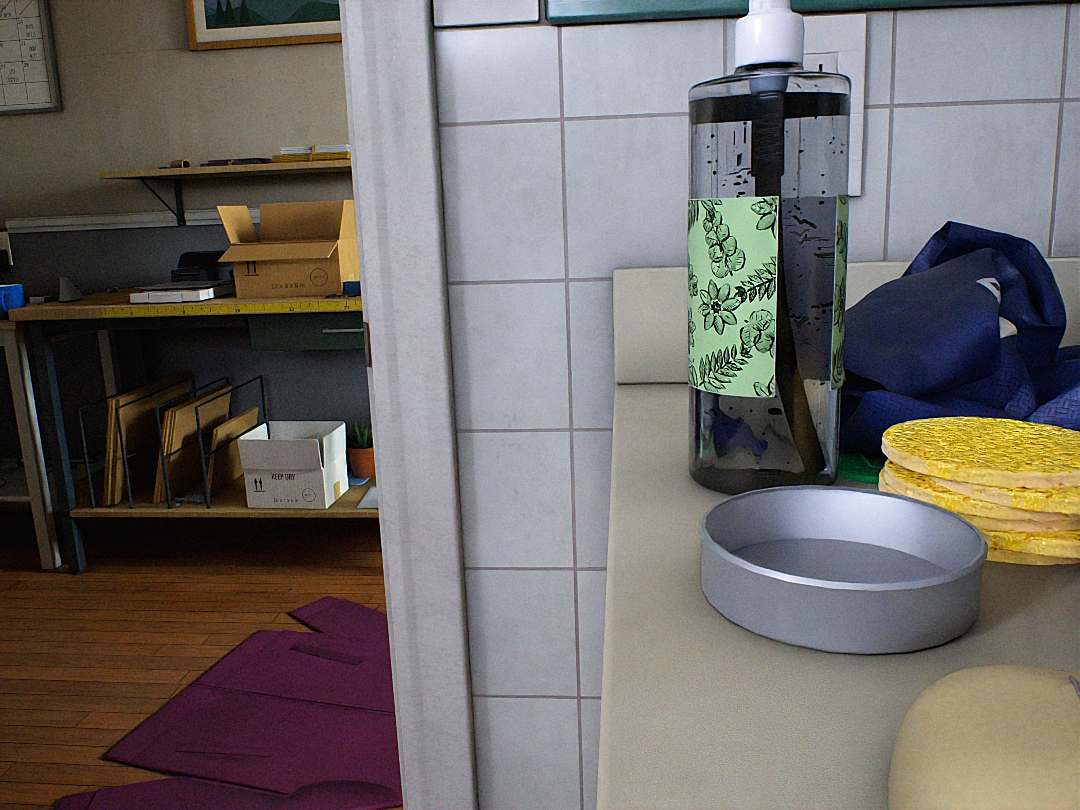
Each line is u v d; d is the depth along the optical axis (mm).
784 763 196
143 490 2725
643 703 223
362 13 576
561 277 613
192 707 1858
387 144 594
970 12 552
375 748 1694
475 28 582
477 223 610
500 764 703
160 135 2847
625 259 606
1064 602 267
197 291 2368
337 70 2751
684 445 455
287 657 2057
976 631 252
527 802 709
